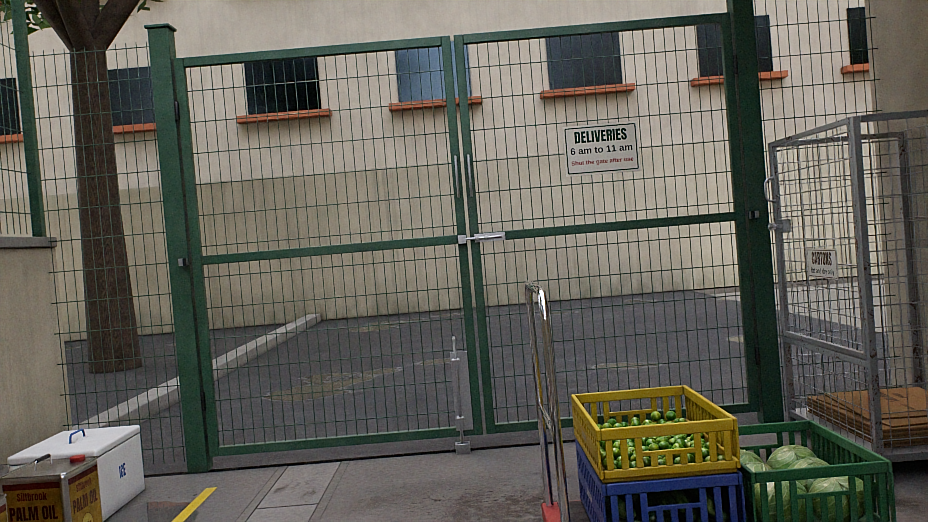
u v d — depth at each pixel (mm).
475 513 3289
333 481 3917
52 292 4329
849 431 3623
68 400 4404
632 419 2693
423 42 4239
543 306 2227
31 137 4366
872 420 3269
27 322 4060
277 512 3518
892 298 4344
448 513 3316
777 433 2754
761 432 2749
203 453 4279
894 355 4319
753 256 4259
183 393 4272
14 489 2969
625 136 4266
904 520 2846
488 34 4238
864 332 3277
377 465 4136
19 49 4356
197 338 4292
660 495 2328
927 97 3872
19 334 3979
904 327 4248
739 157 4253
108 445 3687
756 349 4260
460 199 4257
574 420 2718
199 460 4279
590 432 2355
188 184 4254
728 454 2243
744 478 2313
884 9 4186
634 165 4269
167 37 4231
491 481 3704
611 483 2247
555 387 2225
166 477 4244
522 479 3695
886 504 2243
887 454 3260
